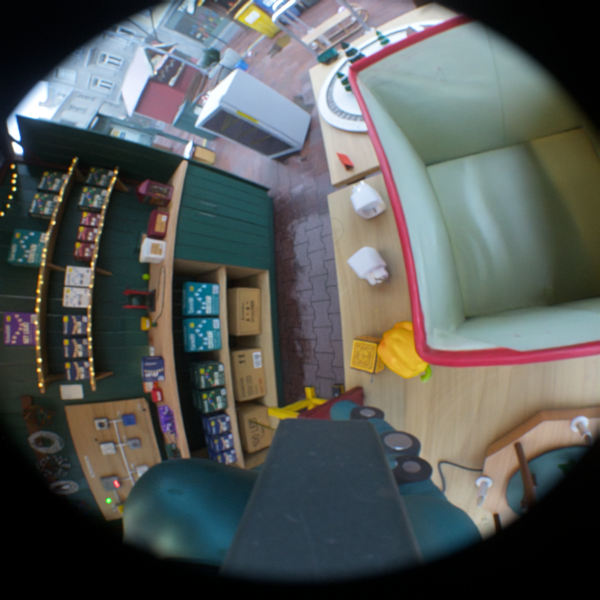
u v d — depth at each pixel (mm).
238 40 4799
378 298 419
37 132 732
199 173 1486
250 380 1650
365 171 572
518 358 73
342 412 128
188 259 1360
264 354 1774
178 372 1620
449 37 96
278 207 2011
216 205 1563
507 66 105
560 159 174
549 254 213
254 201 1836
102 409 1104
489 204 255
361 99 140
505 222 246
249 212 1780
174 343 1654
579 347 56
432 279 148
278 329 1865
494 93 143
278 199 2025
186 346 1377
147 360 1127
